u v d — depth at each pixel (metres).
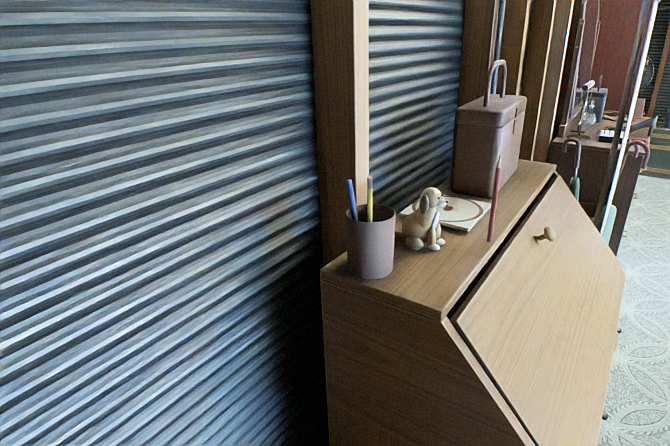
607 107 3.241
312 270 0.899
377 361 0.715
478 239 0.799
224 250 0.684
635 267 2.680
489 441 0.635
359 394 0.776
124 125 0.504
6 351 0.448
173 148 0.562
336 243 0.876
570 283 0.925
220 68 0.595
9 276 0.437
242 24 0.613
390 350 0.687
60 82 0.433
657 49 4.284
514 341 0.687
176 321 0.631
